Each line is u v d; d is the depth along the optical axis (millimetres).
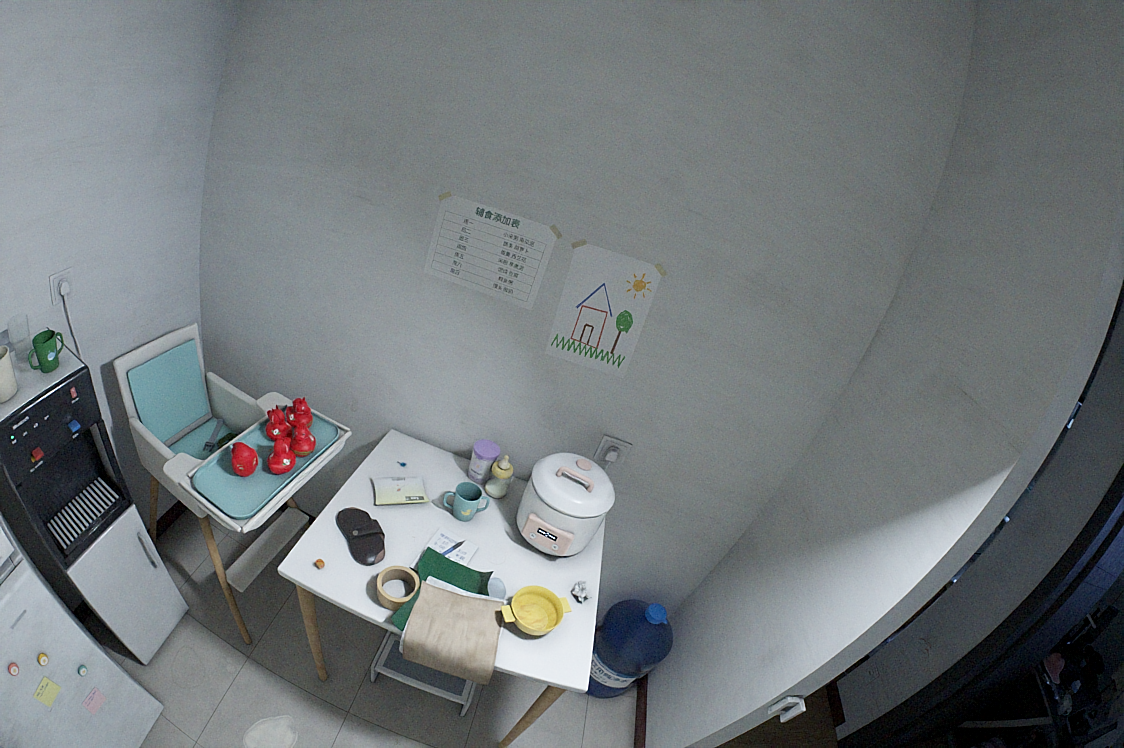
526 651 773
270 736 812
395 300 1078
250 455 835
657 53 722
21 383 384
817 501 943
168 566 1099
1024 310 426
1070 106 214
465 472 1191
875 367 873
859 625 621
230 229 1048
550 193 905
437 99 832
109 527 646
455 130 863
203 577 1154
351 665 1161
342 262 1050
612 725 1245
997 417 463
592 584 982
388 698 1109
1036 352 390
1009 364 453
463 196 933
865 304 880
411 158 905
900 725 1016
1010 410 435
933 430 625
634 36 711
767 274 902
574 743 1151
